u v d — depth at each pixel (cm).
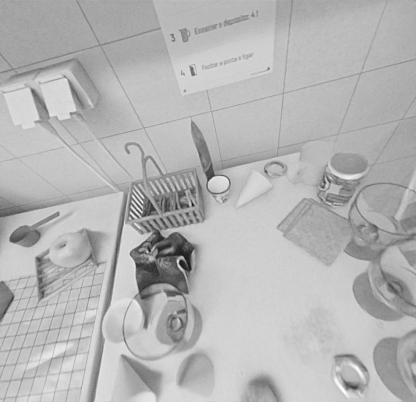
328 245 42.5
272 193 53.4
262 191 50.7
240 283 42.4
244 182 57.3
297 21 40.2
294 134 61.3
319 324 36.1
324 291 38.8
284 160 59.1
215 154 63.7
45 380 39.2
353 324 35.3
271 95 51.1
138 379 34.1
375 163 76.0
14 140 53.1
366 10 40.1
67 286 48.8
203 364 34.4
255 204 52.5
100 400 36.0
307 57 45.3
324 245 42.7
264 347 35.8
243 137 59.9
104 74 43.5
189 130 56.1
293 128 59.6
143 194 59.6
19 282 52.6
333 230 44.1
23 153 56.3
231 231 49.5
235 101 51.2
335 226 44.5
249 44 42.0
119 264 50.2
